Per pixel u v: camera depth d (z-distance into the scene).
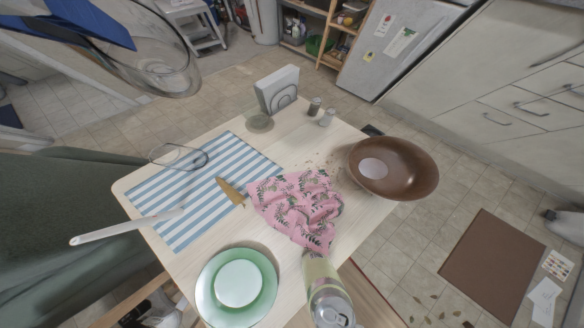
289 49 1.714
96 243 0.391
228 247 0.286
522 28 0.574
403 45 0.849
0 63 1.270
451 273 0.822
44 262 0.310
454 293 0.789
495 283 0.804
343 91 1.452
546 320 0.745
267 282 0.255
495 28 0.613
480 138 0.991
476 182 1.056
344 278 0.374
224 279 0.261
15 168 0.393
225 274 0.264
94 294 0.465
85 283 0.369
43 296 0.352
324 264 0.228
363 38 0.954
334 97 1.416
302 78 1.533
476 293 0.785
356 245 0.288
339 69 1.395
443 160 1.130
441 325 0.735
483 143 1.004
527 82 0.672
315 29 1.579
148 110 1.335
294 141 0.391
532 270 0.829
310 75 1.554
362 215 0.312
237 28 1.959
